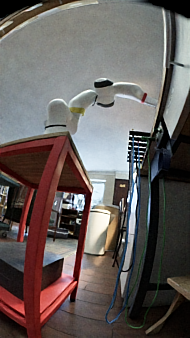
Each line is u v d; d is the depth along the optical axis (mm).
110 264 1200
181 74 85
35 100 1541
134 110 1623
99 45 583
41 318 161
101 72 1029
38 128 2327
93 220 1722
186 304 304
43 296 250
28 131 2416
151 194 445
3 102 1413
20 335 119
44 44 485
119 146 2693
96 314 334
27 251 174
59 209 2696
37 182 599
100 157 3303
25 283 156
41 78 1096
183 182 536
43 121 2110
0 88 1056
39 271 175
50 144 239
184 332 121
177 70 89
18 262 263
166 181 558
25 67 811
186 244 442
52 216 2666
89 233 1686
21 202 1448
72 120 543
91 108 1745
